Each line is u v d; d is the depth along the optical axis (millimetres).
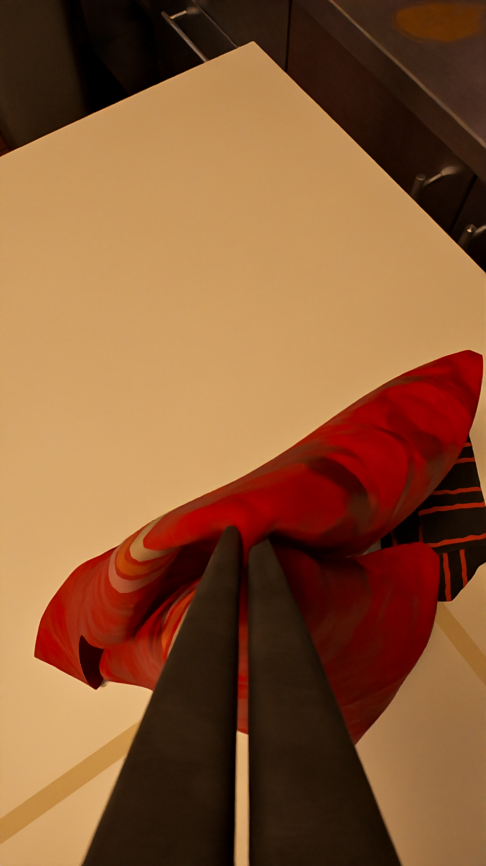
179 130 646
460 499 476
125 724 428
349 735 91
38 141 640
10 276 574
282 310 560
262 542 149
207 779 81
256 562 140
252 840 77
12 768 417
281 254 584
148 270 577
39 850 398
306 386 531
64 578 467
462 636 452
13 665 443
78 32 1734
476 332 552
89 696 435
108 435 512
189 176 622
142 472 500
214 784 81
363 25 688
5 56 1176
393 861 71
